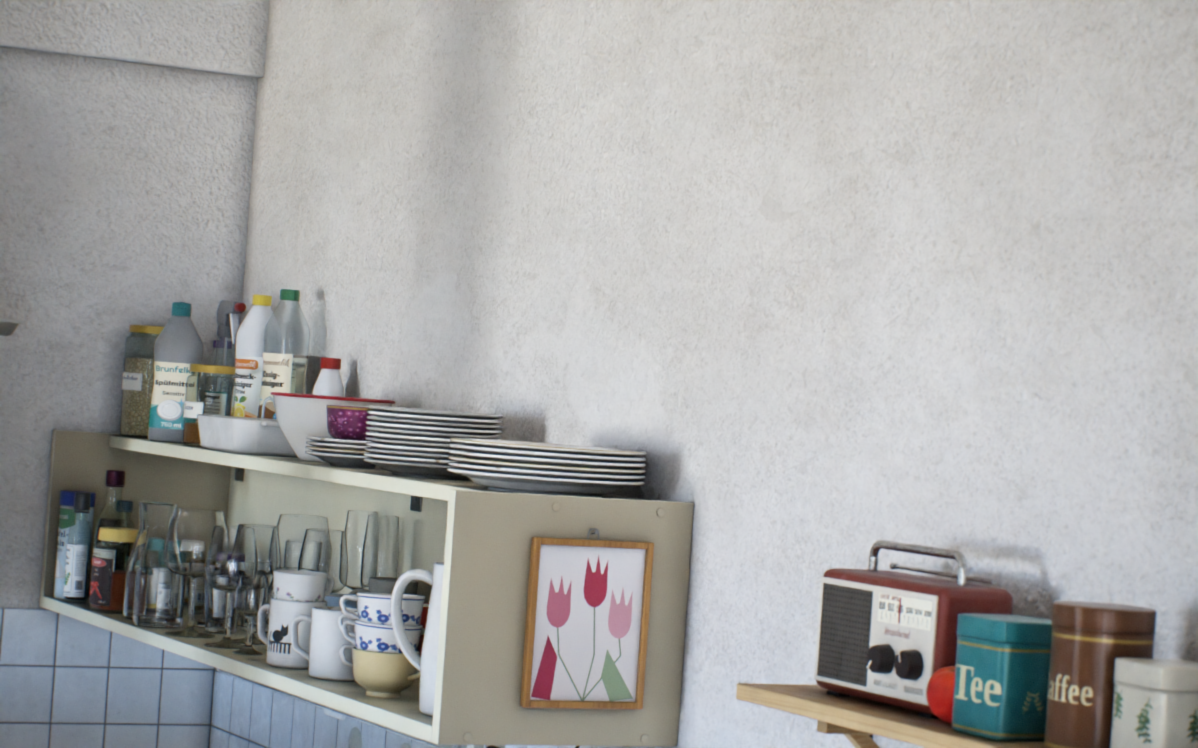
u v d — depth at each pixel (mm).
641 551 3618
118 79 5078
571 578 3573
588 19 4022
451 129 4418
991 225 3115
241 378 4885
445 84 4450
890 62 3317
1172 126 2848
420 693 3632
